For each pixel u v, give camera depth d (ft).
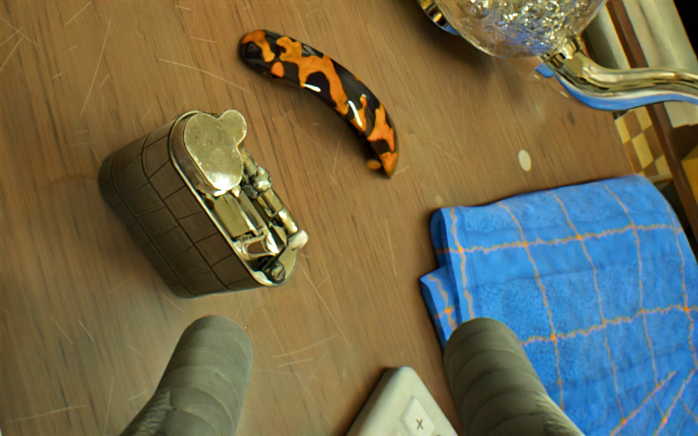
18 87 0.858
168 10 1.028
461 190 1.277
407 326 1.098
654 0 5.403
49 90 0.881
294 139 1.088
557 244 1.256
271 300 0.970
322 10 1.217
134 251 0.877
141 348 0.841
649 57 5.469
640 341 1.275
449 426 1.028
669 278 1.379
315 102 1.138
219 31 1.071
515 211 1.264
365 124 1.082
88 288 0.828
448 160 1.283
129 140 0.924
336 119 1.153
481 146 1.353
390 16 1.318
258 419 0.898
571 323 1.166
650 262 1.355
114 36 0.961
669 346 1.328
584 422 1.136
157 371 0.843
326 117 1.142
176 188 0.768
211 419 0.335
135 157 0.812
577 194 1.366
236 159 0.745
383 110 1.122
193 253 0.810
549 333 1.139
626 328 1.261
